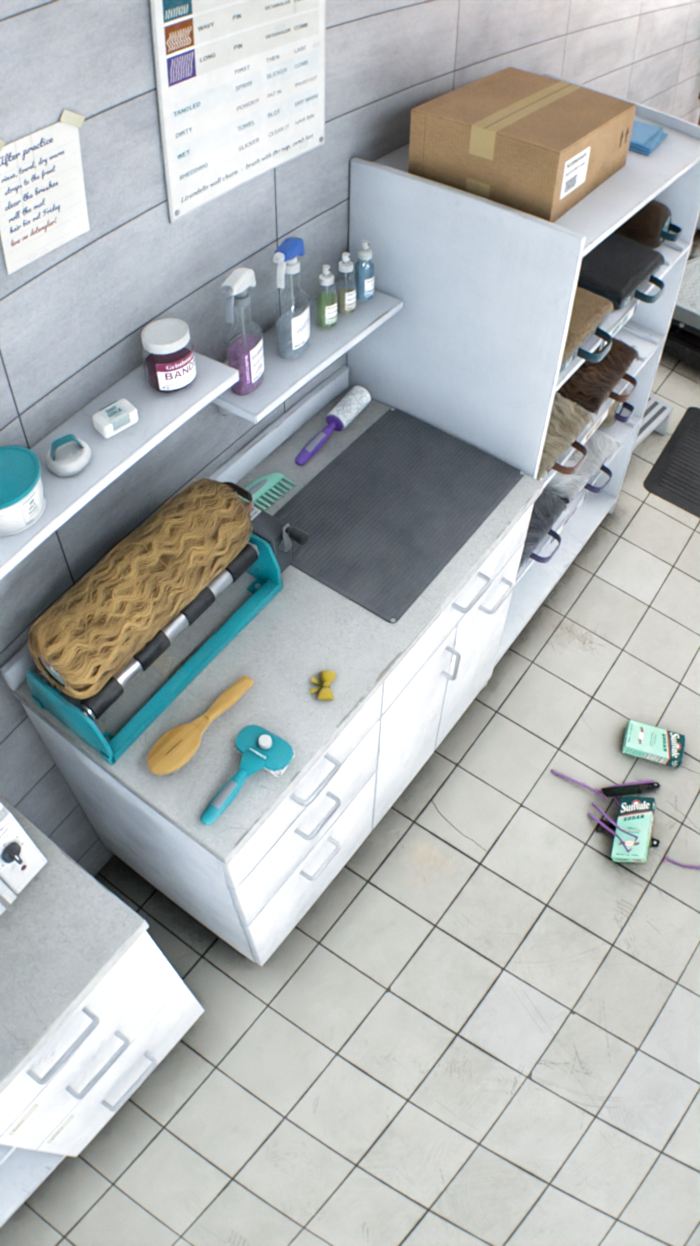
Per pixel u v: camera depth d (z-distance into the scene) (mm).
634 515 2952
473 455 1871
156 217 1229
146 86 1044
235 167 1294
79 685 1320
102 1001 1351
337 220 1626
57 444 1216
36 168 982
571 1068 1927
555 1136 1826
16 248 1038
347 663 1571
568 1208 1714
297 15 1169
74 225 1100
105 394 1350
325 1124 1848
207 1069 1918
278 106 1281
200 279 1401
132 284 1274
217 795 1383
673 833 2290
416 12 1402
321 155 1463
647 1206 1702
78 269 1161
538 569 2699
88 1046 1399
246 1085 1899
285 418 1846
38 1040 1144
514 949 2110
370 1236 1682
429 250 1593
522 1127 1843
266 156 1338
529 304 1548
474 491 1811
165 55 1024
